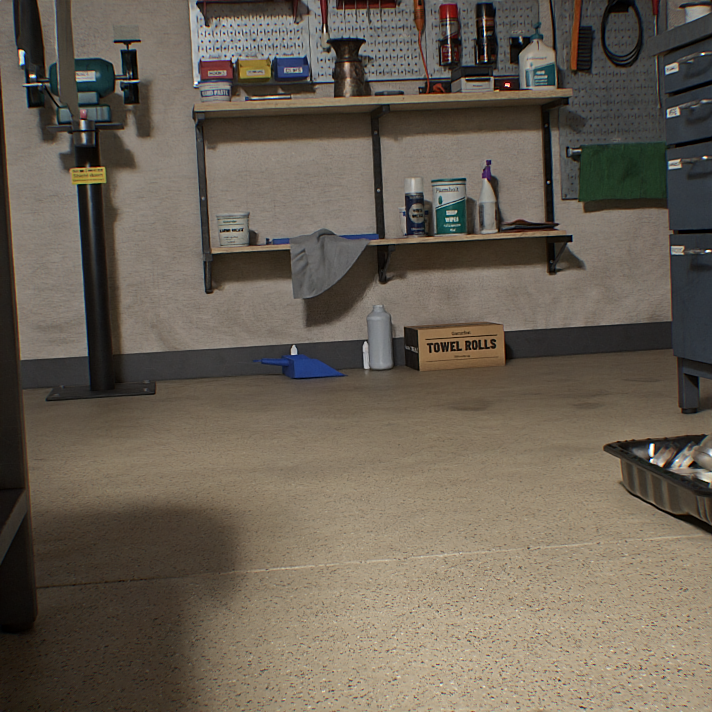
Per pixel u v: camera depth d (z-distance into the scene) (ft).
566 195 17.113
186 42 16.483
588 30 16.865
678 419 11.292
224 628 5.860
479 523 7.692
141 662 5.441
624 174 16.921
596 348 17.368
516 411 12.285
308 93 16.705
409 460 9.937
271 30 16.536
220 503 8.667
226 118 16.605
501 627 5.669
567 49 16.998
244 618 6.000
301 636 5.685
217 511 8.414
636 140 17.187
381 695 4.909
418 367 16.316
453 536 7.399
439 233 16.250
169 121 16.524
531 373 15.393
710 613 5.718
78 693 5.100
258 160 16.688
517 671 5.098
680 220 11.161
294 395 14.415
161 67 16.468
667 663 5.102
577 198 17.210
